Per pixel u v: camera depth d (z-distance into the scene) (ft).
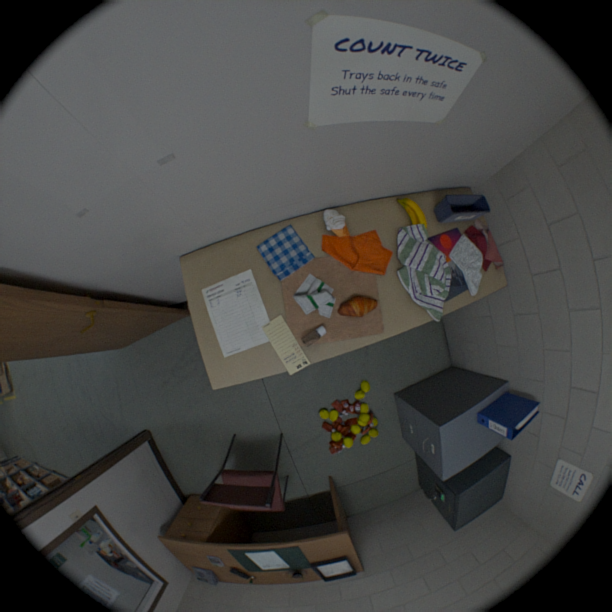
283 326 2.733
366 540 3.918
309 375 5.590
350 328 2.732
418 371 5.585
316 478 5.345
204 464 5.362
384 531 4.051
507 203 2.470
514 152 1.742
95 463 2.943
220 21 0.384
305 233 2.831
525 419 2.230
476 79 0.743
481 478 2.896
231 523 4.411
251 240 2.825
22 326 1.371
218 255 2.811
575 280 1.490
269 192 2.134
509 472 2.842
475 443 3.170
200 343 2.727
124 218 1.567
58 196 0.857
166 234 2.175
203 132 1.108
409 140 1.660
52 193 0.790
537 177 1.639
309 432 5.469
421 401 4.476
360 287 2.770
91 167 0.868
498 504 2.791
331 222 2.625
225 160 1.465
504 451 3.175
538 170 1.560
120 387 5.524
